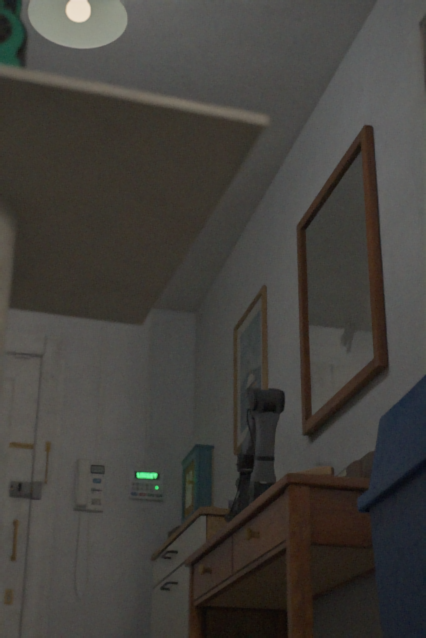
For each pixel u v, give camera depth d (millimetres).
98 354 4923
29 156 1118
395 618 1852
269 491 2415
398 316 2676
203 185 1170
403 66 2819
